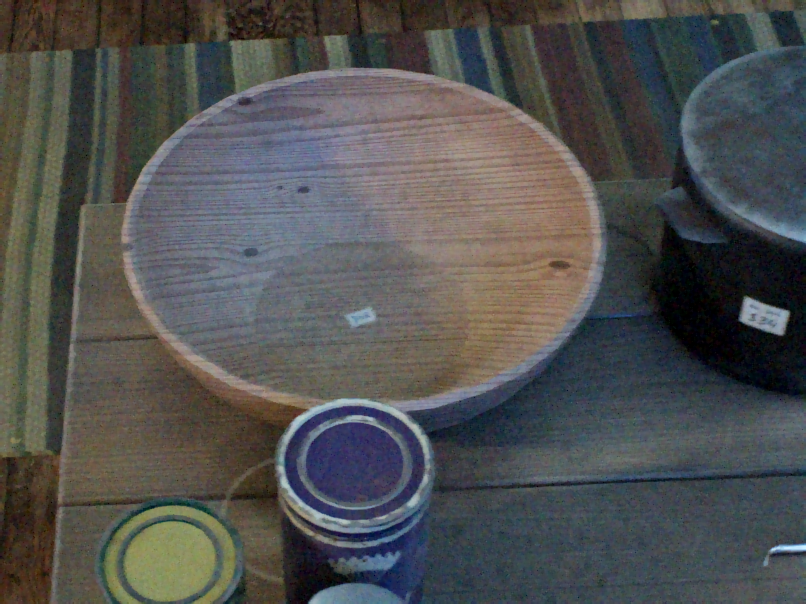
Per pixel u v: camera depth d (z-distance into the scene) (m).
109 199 2.132
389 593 0.837
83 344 1.141
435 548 1.013
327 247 1.181
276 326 1.130
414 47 2.328
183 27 2.388
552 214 1.110
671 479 1.046
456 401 0.954
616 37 2.327
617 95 2.239
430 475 0.868
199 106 2.256
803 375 1.062
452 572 1.000
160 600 0.832
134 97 2.274
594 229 1.047
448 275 1.157
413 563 0.903
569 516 1.026
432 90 1.160
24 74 2.318
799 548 0.996
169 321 1.057
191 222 1.137
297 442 0.889
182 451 1.072
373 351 1.111
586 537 1.014
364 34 2.353
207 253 1.138
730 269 1.028
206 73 2.305
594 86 2.254
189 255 1.126
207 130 1.142
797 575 0.990
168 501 0.872
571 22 2.362
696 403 1.084
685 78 2.259
